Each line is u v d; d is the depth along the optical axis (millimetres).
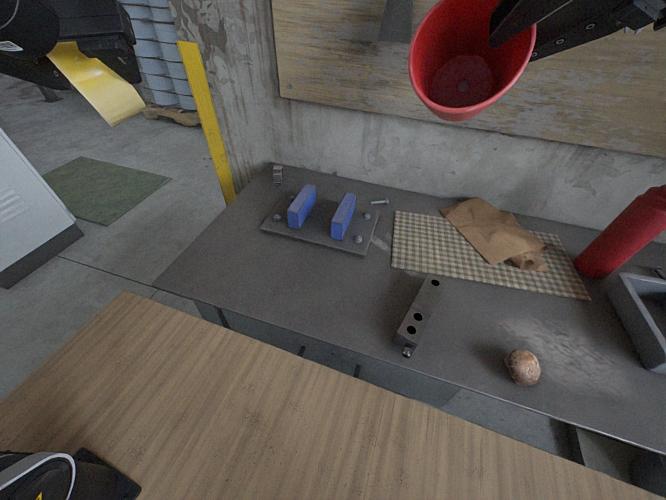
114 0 235
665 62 420
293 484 303
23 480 187
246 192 666
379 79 549
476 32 300
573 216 632
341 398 363
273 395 362
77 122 2782
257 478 305
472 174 637
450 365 399
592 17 224
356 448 327
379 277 504
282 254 533
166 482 300
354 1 481
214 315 563
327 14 505
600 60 439
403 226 599
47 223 1525
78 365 379
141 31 2396
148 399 354
